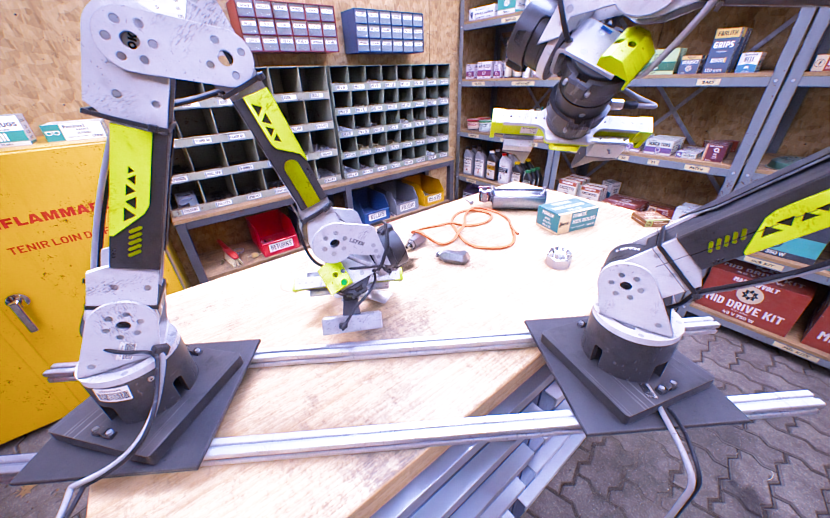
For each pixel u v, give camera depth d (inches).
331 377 17.97
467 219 36.63
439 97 87.45
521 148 17.03
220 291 25.75
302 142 74.19
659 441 49.58
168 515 12.49
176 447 13.75
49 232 45.67
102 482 13.61
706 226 11.44
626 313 14.35
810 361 61.83
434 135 91.69
